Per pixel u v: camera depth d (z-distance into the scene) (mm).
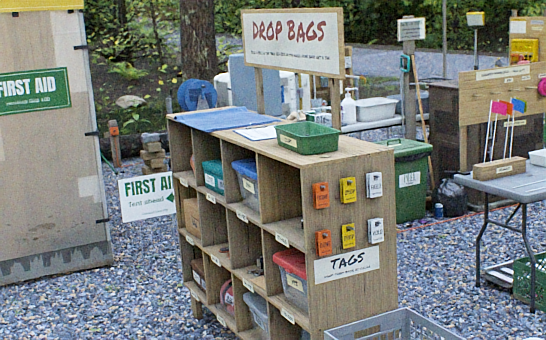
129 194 5023
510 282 4552
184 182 4111
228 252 3909
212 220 4010
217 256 3859
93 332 4366
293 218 3282
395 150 5853
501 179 4315
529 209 6166
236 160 3534
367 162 2923
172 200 5171
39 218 5126
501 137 6132
